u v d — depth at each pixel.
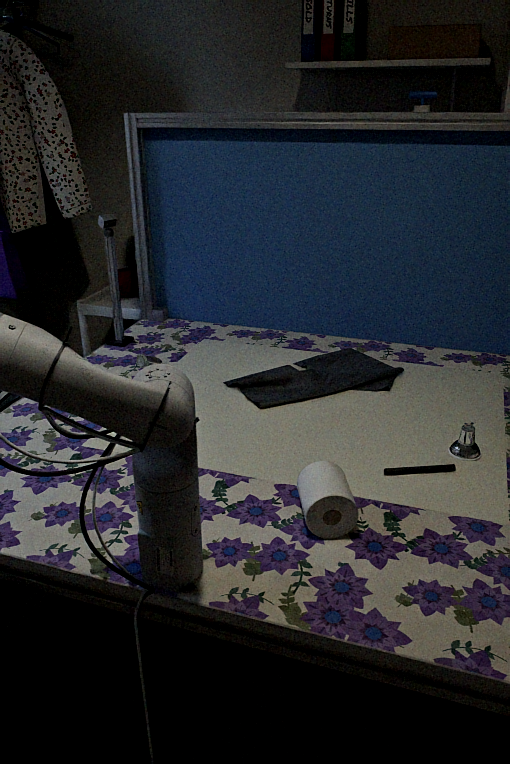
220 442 1.315
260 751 1.475
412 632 0.850
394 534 1.038
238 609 0.891
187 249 1.926
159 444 0.814
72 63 2.402
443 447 1.288
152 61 2.306
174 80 2.309
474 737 1.501
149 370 0.844
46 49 2.411
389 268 1.747
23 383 0.761
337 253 1.778
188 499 0.879
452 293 1.718
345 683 1.643
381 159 1.639
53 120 2.010
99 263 2.724
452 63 1.790
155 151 1.833
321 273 1.817
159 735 1.514
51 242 2.237
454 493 1.140
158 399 0.787
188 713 1.568
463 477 1.187
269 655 1.728
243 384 1.521
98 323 2.853
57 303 2.879
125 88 2.378
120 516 1.089
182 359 1.726
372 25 2.040
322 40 1.904
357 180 1.680
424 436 1.330
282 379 1.546
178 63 2.280
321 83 2.158
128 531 1.052
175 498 0.864
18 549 1.012
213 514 1.092
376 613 0.881
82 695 1.617
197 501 0.904
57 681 1.656
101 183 2.568
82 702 1.598
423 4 1.973
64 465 1.241
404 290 1.758
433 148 1.588
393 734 1.511
